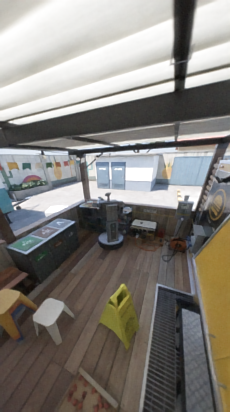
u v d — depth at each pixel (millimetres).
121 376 1245
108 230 2723
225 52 469
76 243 2867
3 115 951
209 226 1914
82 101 751
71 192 8018
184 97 574
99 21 334
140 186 7823
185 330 1442
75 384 1182
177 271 2364
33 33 371
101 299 1925
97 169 8299
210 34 381
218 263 1110
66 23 344
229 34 377
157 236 3281
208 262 1257
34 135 951
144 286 2104
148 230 3093
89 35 363
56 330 1398
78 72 529
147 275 2298
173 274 2306
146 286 2104
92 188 8946
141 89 709
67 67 512
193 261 1526
